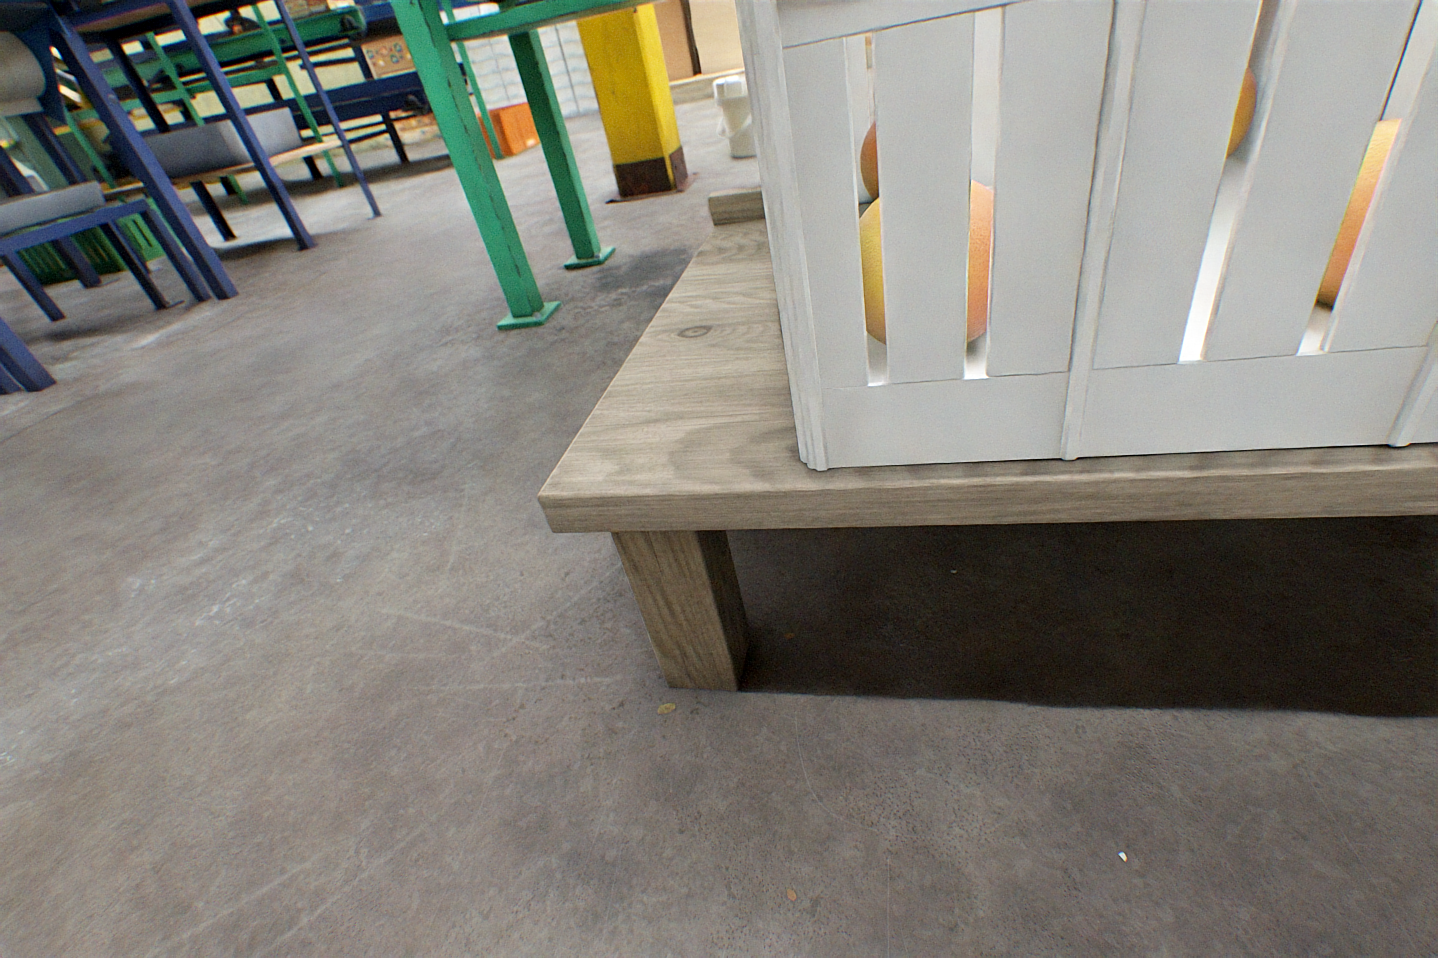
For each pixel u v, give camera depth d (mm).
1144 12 220
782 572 609
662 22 4326
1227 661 460
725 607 479
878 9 232
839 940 365
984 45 644
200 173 2374
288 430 1081
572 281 1491
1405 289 255
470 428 969
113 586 789
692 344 522
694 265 691
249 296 1945
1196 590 513
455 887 426
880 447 339
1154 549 554
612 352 1111
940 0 227
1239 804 385
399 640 625
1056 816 398
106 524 922
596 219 1975
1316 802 379
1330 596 488
